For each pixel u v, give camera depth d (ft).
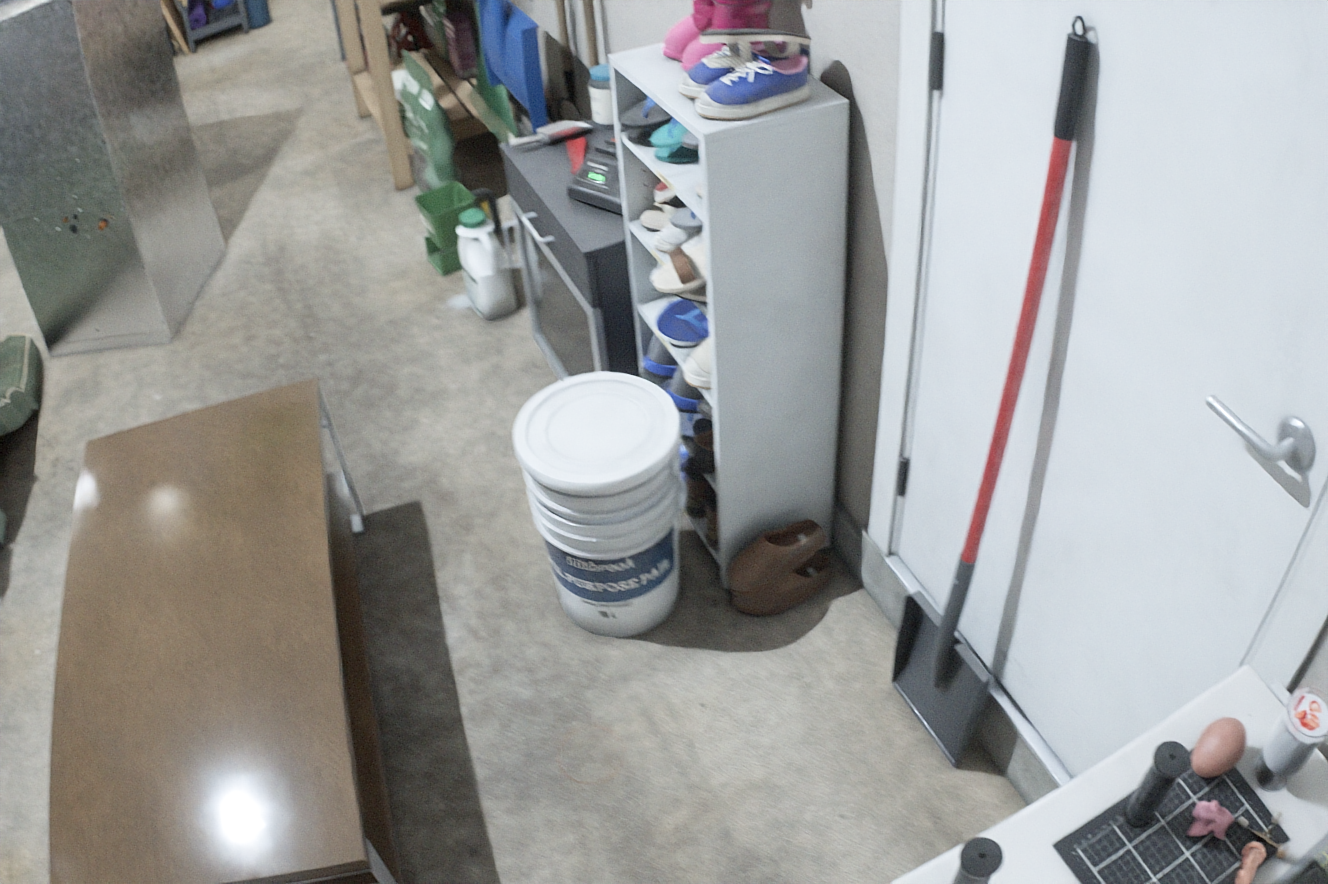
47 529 8.762
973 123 4.813
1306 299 3.218
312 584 6.178
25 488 9.211
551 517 6.832
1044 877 3.135
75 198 9.472
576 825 6.501
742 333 6.394
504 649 7.571
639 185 6.972
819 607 7.658
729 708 7.085
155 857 4.799
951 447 6.077
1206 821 3.106
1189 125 3.491
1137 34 3.549
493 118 11.647
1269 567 3.812
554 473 6.523
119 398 10.129
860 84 5.623
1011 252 4.912
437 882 6.227
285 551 6.389
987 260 5.125
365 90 13.522
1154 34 3.460
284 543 6.440
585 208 7.654
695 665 7.366
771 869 6.182
